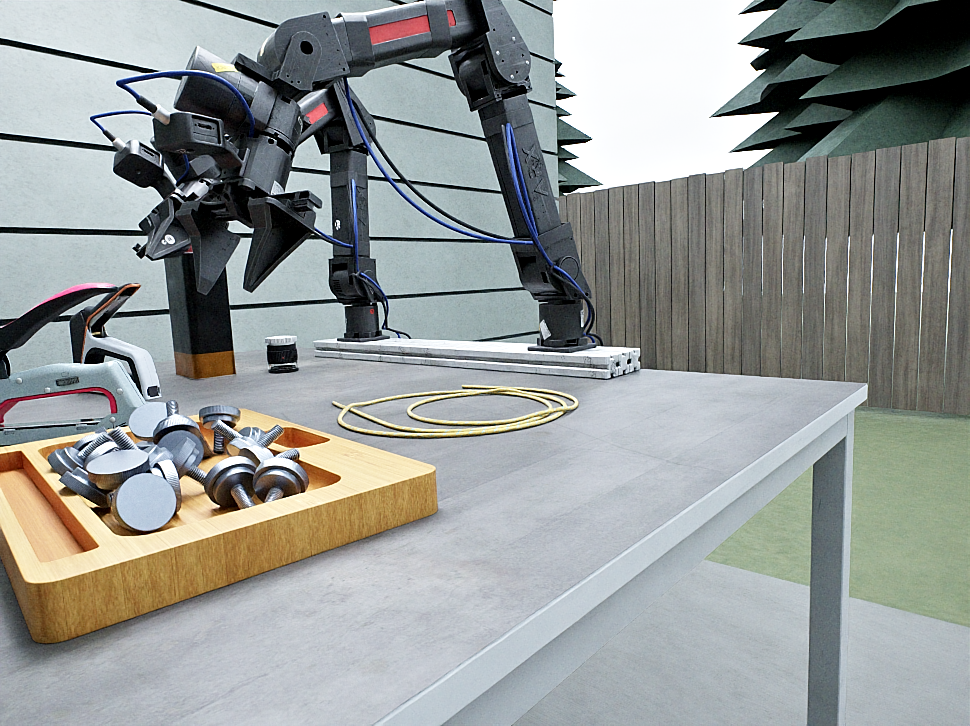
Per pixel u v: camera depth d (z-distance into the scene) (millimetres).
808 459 580
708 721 1485
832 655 727
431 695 213
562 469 442
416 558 310
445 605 264
